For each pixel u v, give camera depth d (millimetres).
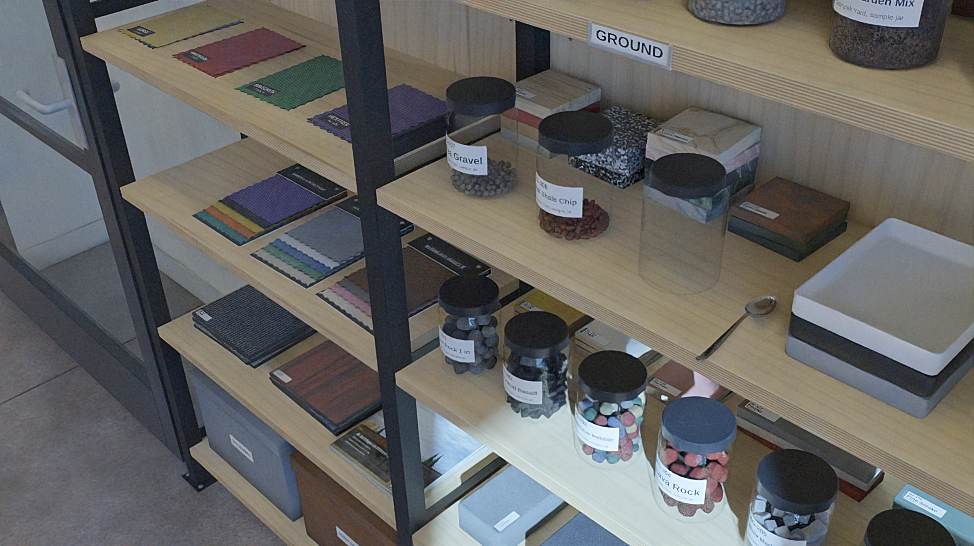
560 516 1754
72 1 1845
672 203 1276
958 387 979
